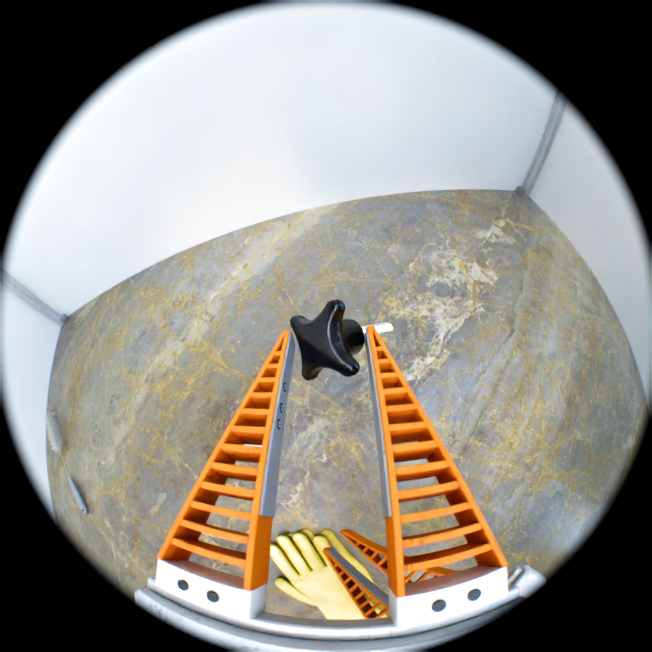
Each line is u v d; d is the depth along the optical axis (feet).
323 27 0.527
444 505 0.828
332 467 0.981
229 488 0.211
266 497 0.213
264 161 1.330
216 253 1.693
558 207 1.477
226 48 0.536
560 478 0.723
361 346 0.426
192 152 1.084
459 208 1.710
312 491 0.935
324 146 1.330
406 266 1.449
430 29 0.487
